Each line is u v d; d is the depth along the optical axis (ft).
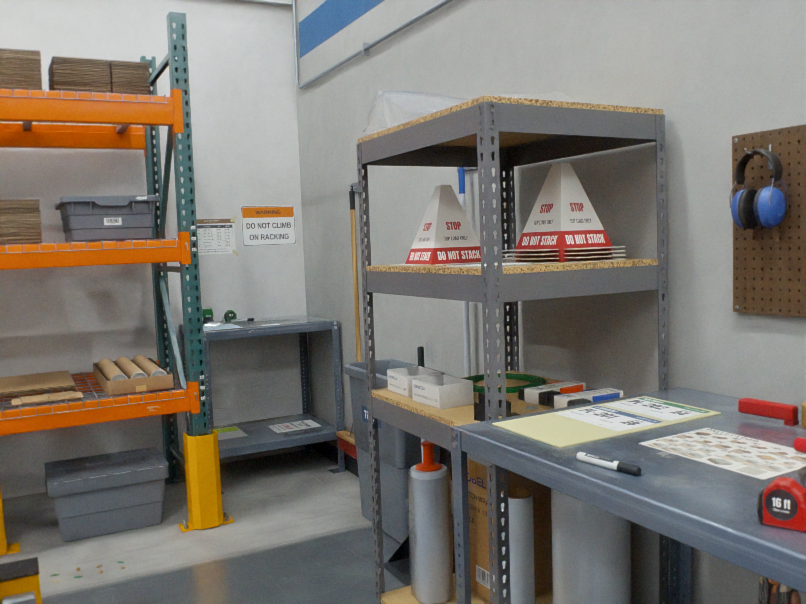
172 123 11.261
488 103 5.898
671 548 6.955
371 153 7.769
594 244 6.975
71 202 10.898
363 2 12.536
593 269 6.507
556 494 7.231
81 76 11.195
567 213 6.914
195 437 11.515
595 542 7.008
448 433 6.766
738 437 5.075
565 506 7.125
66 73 11.103
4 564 5.544
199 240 14.893
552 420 5.736
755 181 6.097
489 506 6.230
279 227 15.656
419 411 7.242
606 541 7.008
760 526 3.519
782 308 5.960
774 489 3.484
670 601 6.992
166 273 13.994
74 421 10.830
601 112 6.459
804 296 5.781
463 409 7.150
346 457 14.571
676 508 3.810
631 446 4.981
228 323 14.406
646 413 5.822
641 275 6.780
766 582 5.067
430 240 7.624
